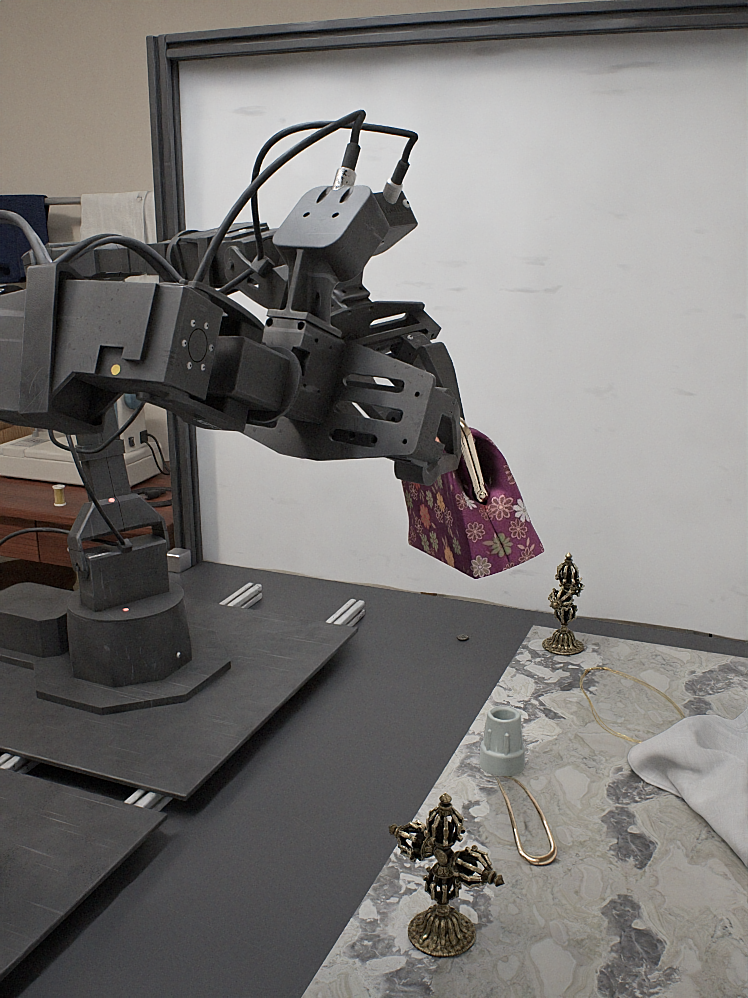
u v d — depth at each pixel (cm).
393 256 123.5
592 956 68.7
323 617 126.6
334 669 112.5
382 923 72.1
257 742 97.1
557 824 83.8
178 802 87.2
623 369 116.8
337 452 51.3
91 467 101.0
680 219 109.8
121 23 233.8
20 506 222.4
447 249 120.9
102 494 101.6
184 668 104.9
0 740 92.2
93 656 100.6
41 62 244.5
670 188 109.3
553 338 118.4
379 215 51.0
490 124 114.5
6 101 251.4
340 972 67.4
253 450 138.8
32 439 249.0
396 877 77.2
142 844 81.4
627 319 115.0
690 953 68.8
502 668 112.6
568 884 76.2
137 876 77.4
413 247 122.1
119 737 92.9
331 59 119.7
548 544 125.7
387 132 60.8
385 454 49.5
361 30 114.3
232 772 91.9
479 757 94.2
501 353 121.5
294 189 125.9
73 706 98.2
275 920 72.6
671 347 114.1
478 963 68.2
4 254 252.1
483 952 69.2
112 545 102.3
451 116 116.2
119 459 102.9
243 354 47.0
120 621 99.2
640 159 109.6
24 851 76.1
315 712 102.9
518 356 120.5
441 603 131.0
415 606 130.0
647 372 116.0
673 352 114.1
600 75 108.7
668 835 82.1
